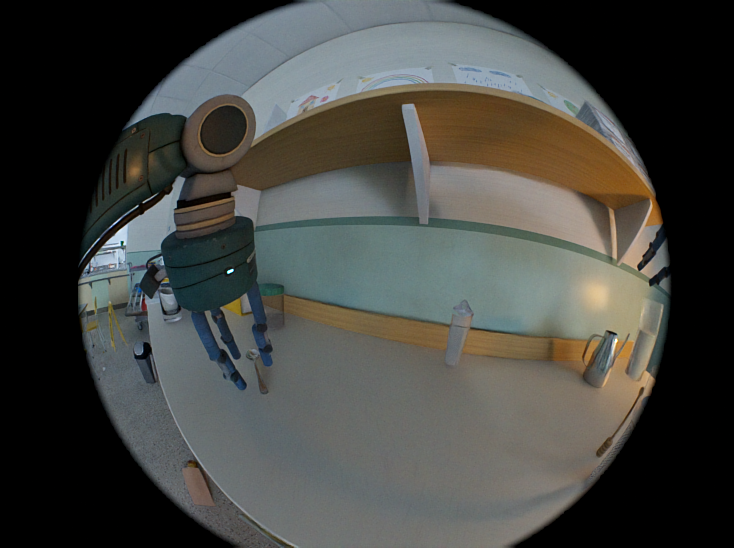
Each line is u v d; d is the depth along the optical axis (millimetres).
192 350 241
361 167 471
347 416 200
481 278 396
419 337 427
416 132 229
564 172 202
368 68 396
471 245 397
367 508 73
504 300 379
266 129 303
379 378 294
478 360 354
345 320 495
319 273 558
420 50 293
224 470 68
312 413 195
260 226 651
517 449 112
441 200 408
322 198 528
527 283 351
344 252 519
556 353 293
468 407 213
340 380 278
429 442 158
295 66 533
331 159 409
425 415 206
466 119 198
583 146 92
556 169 211
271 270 644
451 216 405
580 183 194
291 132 269
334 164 439
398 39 293
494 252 377
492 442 138
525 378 259
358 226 495
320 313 524
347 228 508
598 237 230
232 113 62
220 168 86
